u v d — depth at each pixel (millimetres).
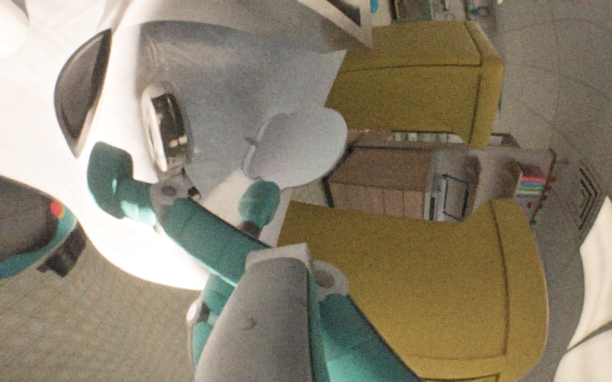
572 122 1184
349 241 639
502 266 420
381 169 1655
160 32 100
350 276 495
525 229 488
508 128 3274
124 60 70
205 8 103
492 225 563
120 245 75
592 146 861
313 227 720
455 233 572
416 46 1032
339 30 211
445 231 611
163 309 444
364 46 280
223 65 181
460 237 553
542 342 156
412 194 1364
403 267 498
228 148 202
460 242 536
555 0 764
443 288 416
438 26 1225
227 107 196
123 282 258
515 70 2629
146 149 115
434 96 1114
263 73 237
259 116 241
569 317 487
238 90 206
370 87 1205
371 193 1499
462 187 1879
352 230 685
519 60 2375
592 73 674
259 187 113
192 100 155
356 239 643
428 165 1597
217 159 190
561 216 1313
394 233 644
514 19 2130
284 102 281
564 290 840
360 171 1676
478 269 437
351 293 447
